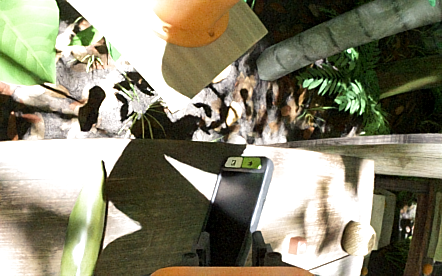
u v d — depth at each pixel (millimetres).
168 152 256
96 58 860
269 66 953
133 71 926
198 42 222
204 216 279
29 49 406
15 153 215
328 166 335
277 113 1185
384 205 1164
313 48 709
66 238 216
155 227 264
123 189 249
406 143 377
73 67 859
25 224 227
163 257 271
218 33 226
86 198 214
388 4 361
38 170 224
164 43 222
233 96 1087
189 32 218
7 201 219
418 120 1426
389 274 1845
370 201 396
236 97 1093
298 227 329
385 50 1059
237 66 1000
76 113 970
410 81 869
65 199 234
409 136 400
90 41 382
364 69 943
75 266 209
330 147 594
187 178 266
